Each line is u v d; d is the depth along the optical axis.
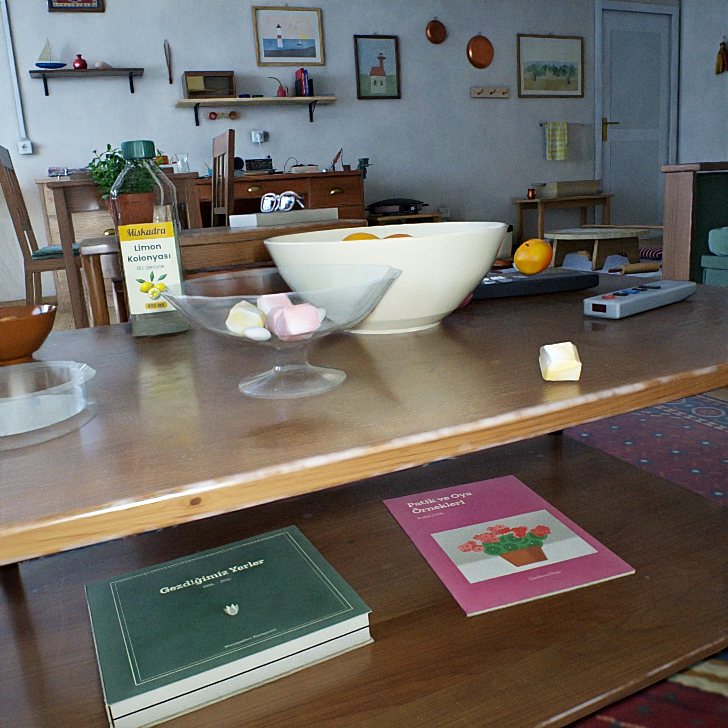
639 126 5.948
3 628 0.671
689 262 1.966
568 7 5.404
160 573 0.695
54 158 4.219
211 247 1.167
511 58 5.304
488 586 0.686
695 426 1.485
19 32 3.992
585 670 0.558
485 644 0.602
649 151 6.050
